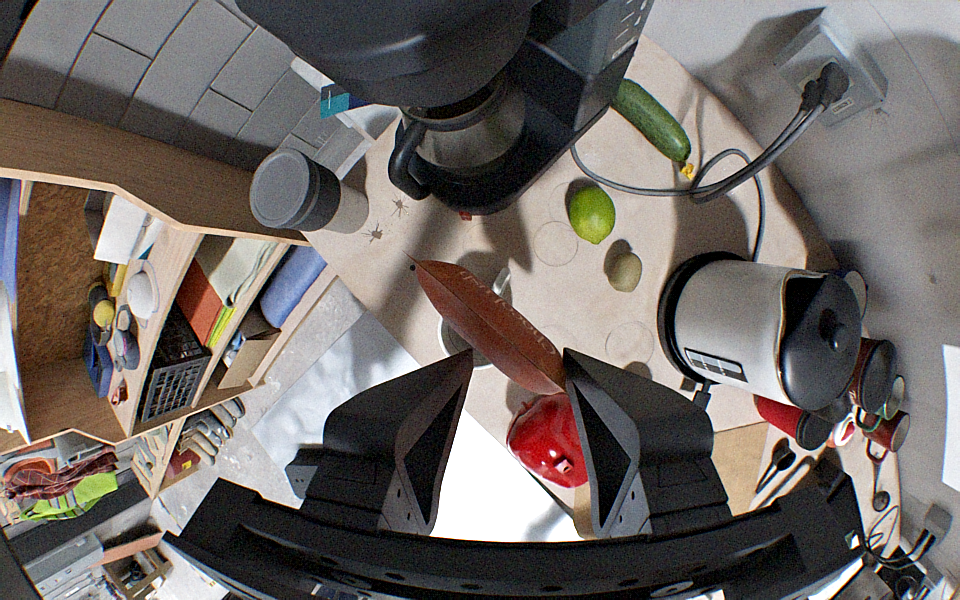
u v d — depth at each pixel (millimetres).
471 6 95
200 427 1604
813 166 282
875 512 301
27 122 179
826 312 170
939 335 144
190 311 977
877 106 115
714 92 358
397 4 99
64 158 275
